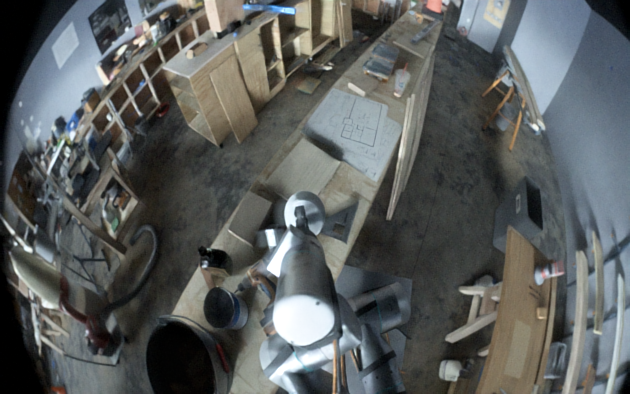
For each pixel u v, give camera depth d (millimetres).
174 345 577
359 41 3668
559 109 2549
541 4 1748
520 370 658
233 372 634
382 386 407
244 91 2150
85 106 1357
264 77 2379
